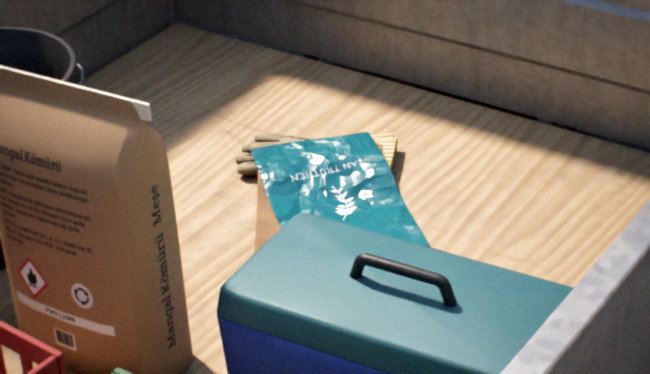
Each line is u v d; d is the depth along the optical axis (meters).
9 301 2.077
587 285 1.417
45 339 1.929
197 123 2.493
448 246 2.152
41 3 2.501
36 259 1.859
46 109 1.784
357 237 1.874
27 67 2.230
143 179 1.740
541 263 2.106
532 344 1.343
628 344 1.529
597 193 2.257
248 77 2.627
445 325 1.711
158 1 2.785
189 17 2.813
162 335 1.861
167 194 1.793
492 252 2.135
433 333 1.699
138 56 2.718
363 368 1.720
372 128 2.454
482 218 2.211
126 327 1.843
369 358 1.709
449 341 1.685
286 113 2.510
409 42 2.538
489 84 2.481
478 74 2.485
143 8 2.753
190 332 2.002
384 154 2.331
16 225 1.852
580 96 2.387
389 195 2.265
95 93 1.745
